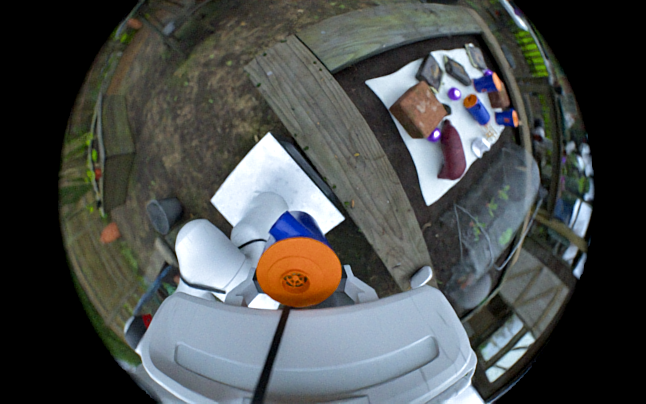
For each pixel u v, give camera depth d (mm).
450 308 59
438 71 260
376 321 64
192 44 521
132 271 1216
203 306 59
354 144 276
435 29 176
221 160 863
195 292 169
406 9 160
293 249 93
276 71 226
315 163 284
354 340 54
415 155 353
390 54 270
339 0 510
